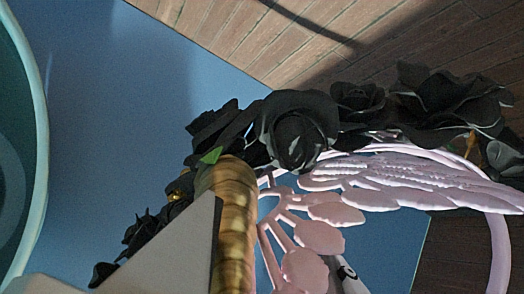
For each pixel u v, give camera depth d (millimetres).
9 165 254
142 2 296
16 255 111
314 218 83
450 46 214
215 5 265
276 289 63
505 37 192
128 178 286
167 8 291
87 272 267
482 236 328
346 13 223
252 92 335
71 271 263
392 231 372
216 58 326
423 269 369
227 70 328
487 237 324
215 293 58
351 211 77
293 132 96
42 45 275
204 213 59
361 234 357
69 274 263
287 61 294
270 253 76
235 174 90
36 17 276
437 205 73
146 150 294
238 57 316
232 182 86
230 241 67
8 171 254
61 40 281
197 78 317
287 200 95
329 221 78
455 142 302
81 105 280
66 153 272
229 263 63
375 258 360
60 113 274
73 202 270
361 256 354
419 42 221
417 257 379
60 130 273
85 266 267
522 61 202
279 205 95
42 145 117
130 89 296
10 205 251
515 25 183
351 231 354
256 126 105
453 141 302
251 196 85
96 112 284
